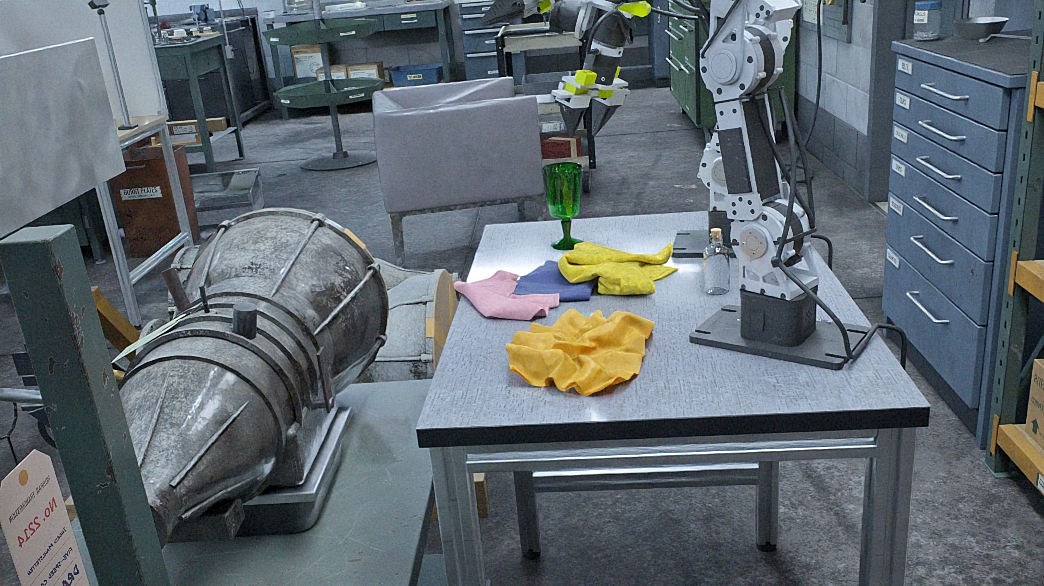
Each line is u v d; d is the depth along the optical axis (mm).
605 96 1590
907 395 1088
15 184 512
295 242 1595
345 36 5975
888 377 1134
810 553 2069
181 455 1155
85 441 530
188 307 1458
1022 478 2268
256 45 8894
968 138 2296
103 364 535
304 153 6915
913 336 2766
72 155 573
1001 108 2118
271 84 9055
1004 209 2174
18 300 500
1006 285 2157
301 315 1486
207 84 8026
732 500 2285
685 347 1265
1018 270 2088
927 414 1064
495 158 3944
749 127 1177
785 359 1199
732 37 1138
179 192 4199
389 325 2296
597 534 2202
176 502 1123
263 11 8807
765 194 1202
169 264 4554
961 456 2381
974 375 2361
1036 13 1939
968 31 2625
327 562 1329
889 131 4393
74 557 607
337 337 1562
